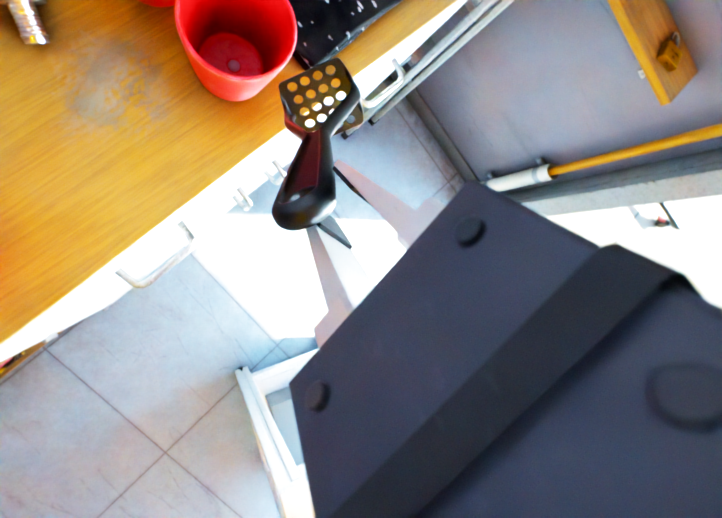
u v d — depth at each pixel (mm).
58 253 387
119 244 407
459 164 1560
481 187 78
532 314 53
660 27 770
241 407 1278
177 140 428
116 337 1148
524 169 1343
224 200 748
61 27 389
